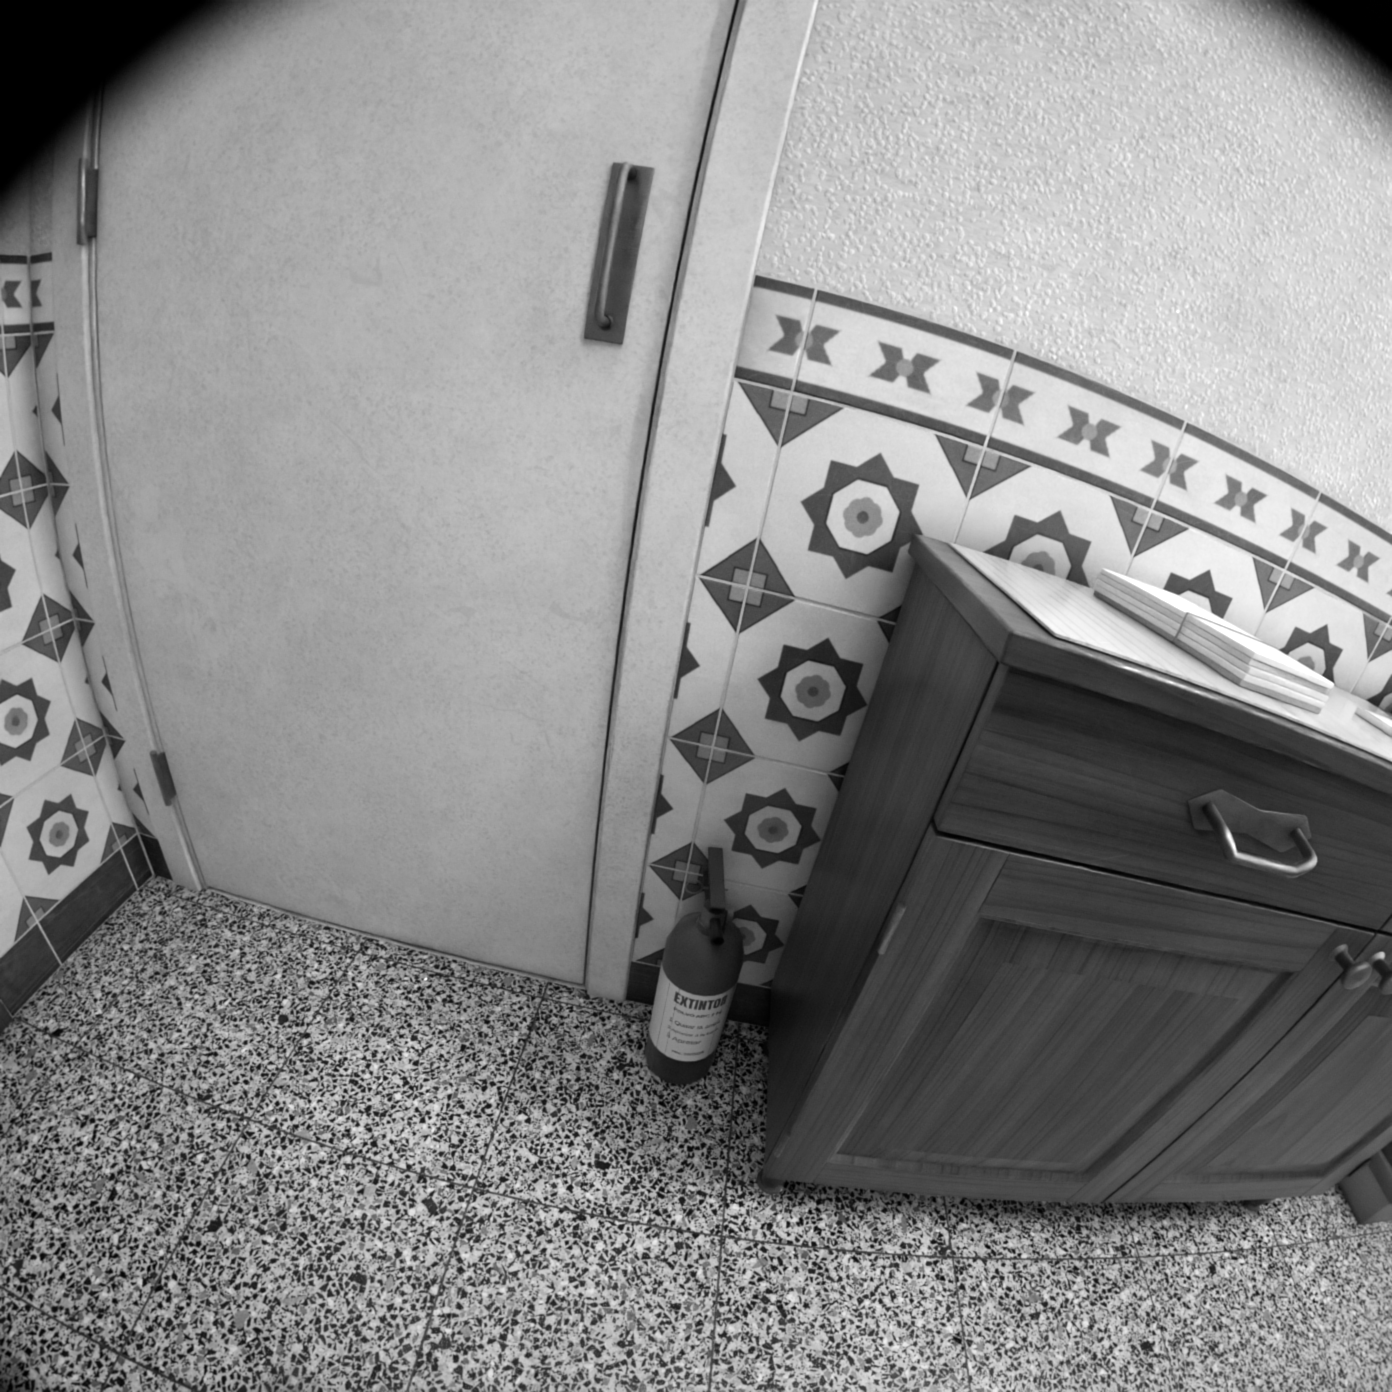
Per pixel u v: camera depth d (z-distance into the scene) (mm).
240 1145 679
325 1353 527
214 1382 457
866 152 447
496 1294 639
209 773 851
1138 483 587
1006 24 368
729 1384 613
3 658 597
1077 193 448
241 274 495
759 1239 770
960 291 510
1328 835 428
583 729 787
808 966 756
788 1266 747
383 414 588
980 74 397
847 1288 734
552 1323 629
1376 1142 715
